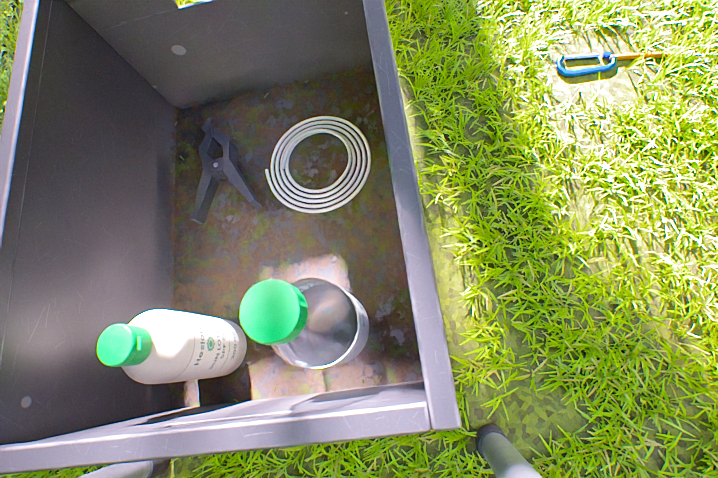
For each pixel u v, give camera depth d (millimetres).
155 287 429
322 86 509
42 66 326
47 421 282
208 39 428
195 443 210
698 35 444
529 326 403
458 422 195
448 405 197
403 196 231
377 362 405
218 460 415
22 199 289
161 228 458
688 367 360
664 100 438
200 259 467
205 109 527
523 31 491
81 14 379
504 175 455
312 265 444
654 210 404
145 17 392
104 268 361
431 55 494
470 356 407
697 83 447
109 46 417
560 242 413
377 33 267
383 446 392
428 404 200
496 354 400
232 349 396
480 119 478
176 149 516
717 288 376
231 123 515
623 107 455
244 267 456
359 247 442
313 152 484
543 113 453
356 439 200
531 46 489
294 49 458
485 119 477
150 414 385
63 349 305
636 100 444
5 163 285
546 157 453
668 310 388
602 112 455
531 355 398
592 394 380
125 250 392
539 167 451
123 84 430
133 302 391
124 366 310
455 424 194
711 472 336
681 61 448
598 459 355
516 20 510
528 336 392
